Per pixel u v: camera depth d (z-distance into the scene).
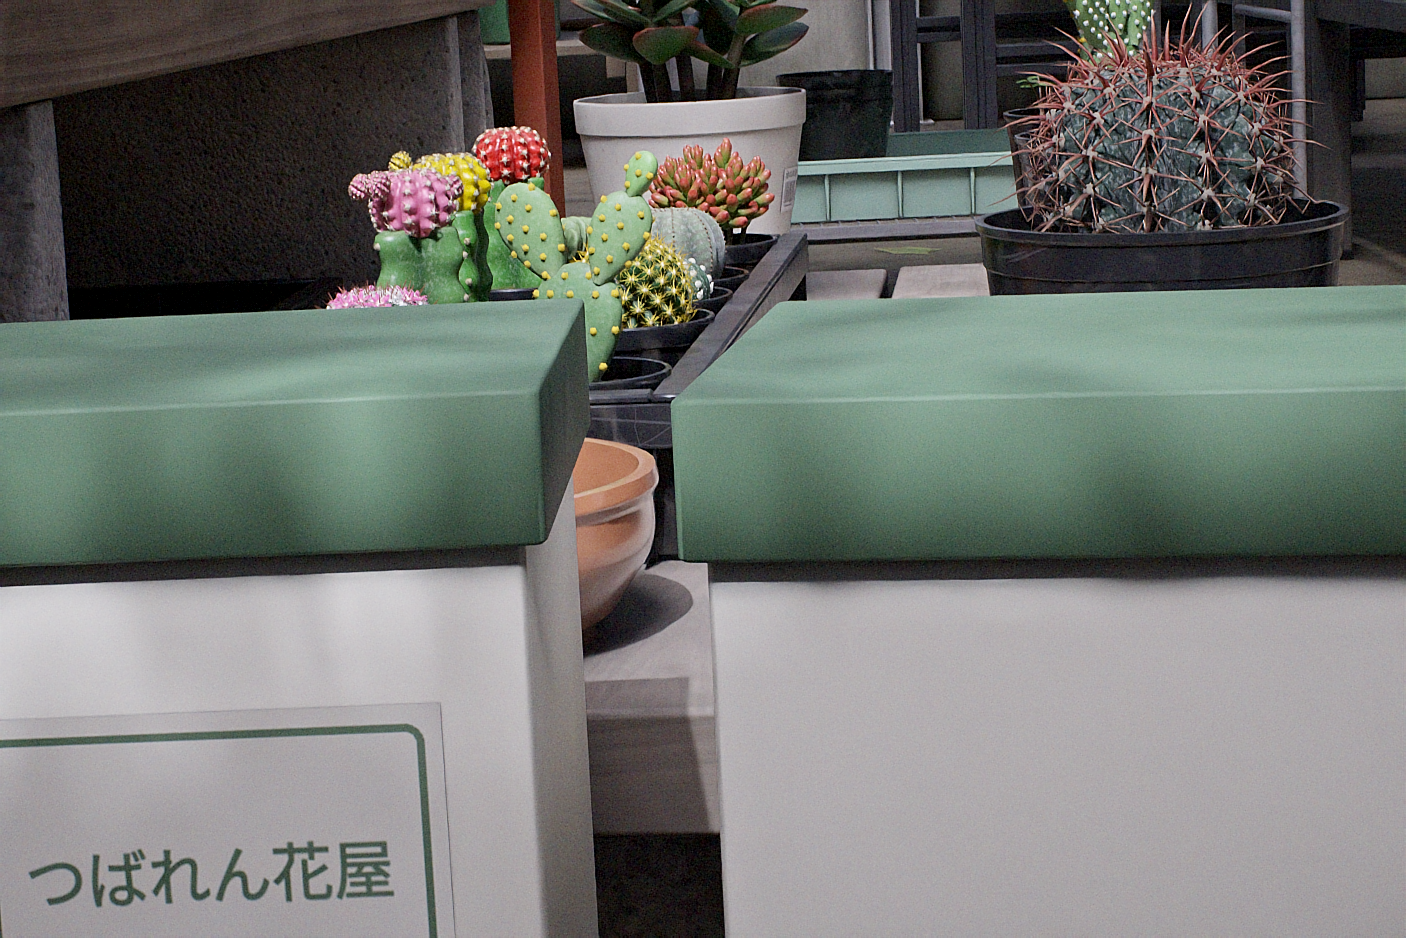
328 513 0.586
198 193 1.637
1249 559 0.551
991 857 0.569
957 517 0.554
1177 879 0.564
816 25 6.074
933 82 6.095
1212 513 0.546
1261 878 0.561
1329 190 3.534
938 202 2.999
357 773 0.599
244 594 0.594
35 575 0.594
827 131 3.099
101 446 0.585
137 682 0.597
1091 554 0.551
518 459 0.583
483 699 0.596
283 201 1.633
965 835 0.569
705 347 1.049
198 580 0.594
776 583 0.566
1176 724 0.559
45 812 0.602
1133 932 0.567
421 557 0.592
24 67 0.900
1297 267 0.844
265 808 0.601
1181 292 0.675
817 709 0.569
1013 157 1.550
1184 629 0.555
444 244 1.050
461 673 0.596
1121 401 0.545
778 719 0.571
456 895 0.603
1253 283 0.839
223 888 0.604
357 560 0.592
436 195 1.048
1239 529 0.546
